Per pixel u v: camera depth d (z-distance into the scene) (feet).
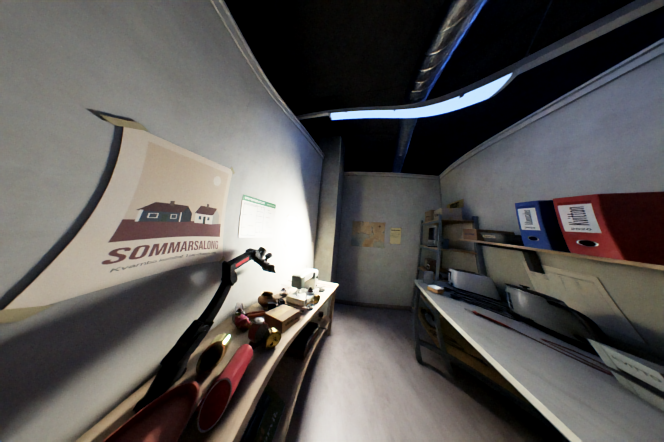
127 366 1.909
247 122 3.133
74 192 1.526
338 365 4.460
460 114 6.985
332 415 3.623
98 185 1.577
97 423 1.879
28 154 1.459
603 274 3.557
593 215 2.805
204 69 2.308
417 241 8.599
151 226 1.773
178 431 1.616
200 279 2.293
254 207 3.762
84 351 1.706
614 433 2.167
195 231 2.212
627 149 3.509
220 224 2.752
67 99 1.563
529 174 4.208
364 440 3.498
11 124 1.450
